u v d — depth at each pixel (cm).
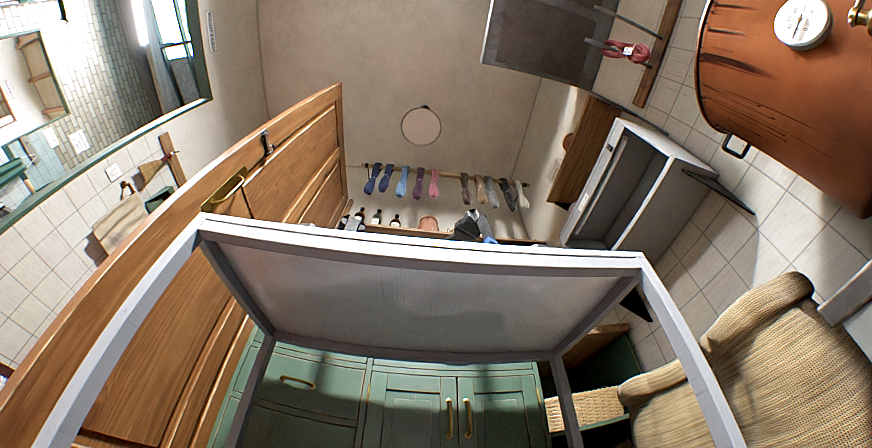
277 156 103.1
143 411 30.7
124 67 188.0
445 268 39.4
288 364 68.8
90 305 23.7
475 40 205.7
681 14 69.2
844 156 11.8
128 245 34.6
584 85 143.0
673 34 76.0
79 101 135.5
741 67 25.1
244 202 83.6
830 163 14.3
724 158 59.6
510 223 244.2
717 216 62.1
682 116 77.8
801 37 12.3
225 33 145.9
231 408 51.9
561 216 177.1
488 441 60.2
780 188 39.7
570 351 102.8
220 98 163.3
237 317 78.1
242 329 81.2
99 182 72.0
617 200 109.8
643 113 100.9
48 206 44.0
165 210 45.7
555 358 67.8
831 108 12.0
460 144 271.3
